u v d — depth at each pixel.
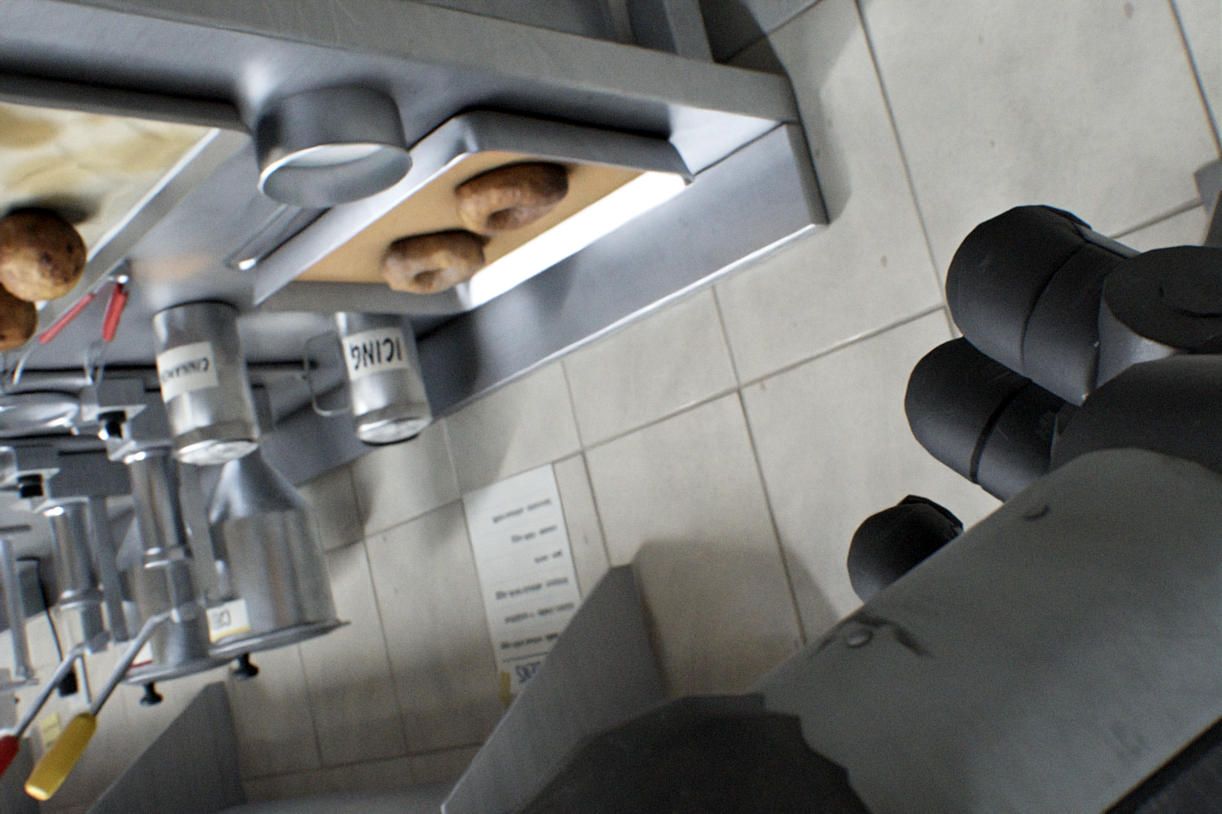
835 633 0.099
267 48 0.651
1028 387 0.211
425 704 1.370
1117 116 0.773
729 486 1.026
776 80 0.937
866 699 0.089
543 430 1.194
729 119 0.900
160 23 0.605
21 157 0.697
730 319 1.015
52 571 2.126
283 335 1.169
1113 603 0.089
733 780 0.083
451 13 0.728
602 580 1.083
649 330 1.082
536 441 1.203
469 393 1.236
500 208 0.864
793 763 0.085
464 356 1.238
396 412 1.082
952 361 0.219
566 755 0.098
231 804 1.676
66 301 0.903
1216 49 0.728
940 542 0.230
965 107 0.848
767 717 0.090
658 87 0.839
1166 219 0.755
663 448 1.079
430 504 1.339
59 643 2.128
